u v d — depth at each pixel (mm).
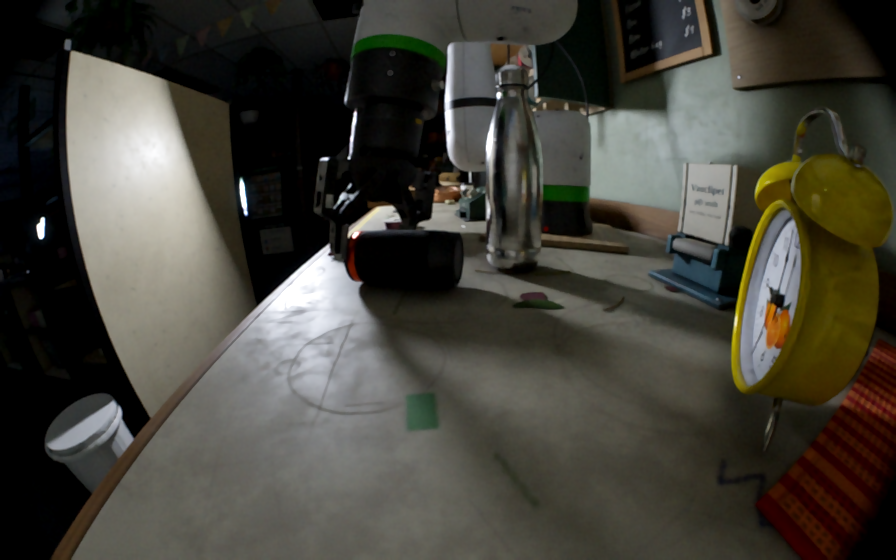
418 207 365
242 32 1813
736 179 202
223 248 1546
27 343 875
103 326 654
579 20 564
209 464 100
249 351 199
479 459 115
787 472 62
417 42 225
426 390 162
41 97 935
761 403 108
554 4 179
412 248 289
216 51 1975
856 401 69
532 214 330
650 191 597
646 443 109
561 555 70
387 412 145
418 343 212
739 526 56
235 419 131
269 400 149
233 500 86
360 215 8880
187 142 1124
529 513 88
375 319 251
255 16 1634
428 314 258
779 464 70
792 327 66
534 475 104
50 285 557
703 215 254
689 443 102
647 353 178
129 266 807
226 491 89
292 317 258
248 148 7604
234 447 113
